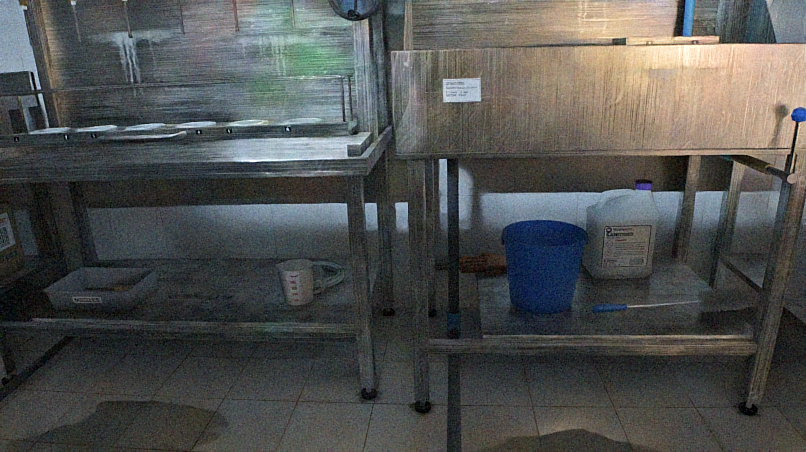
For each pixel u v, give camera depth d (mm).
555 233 1499
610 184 1723
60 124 1749
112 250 1956
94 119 1756
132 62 1684
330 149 1475
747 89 1029
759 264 1622
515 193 1759
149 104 1724
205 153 1497
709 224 1737
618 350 1265
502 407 1371
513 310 1424
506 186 1754
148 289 1577
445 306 1913
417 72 1075
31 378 1556
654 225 1529
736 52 1010
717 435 1229
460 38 1596
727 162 1635
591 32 1558
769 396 1353
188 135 1331
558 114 1078
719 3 1494
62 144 1367
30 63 1753
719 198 1706
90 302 1481
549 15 1554
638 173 1704
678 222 1689
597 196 1739
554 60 1045
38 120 1816
